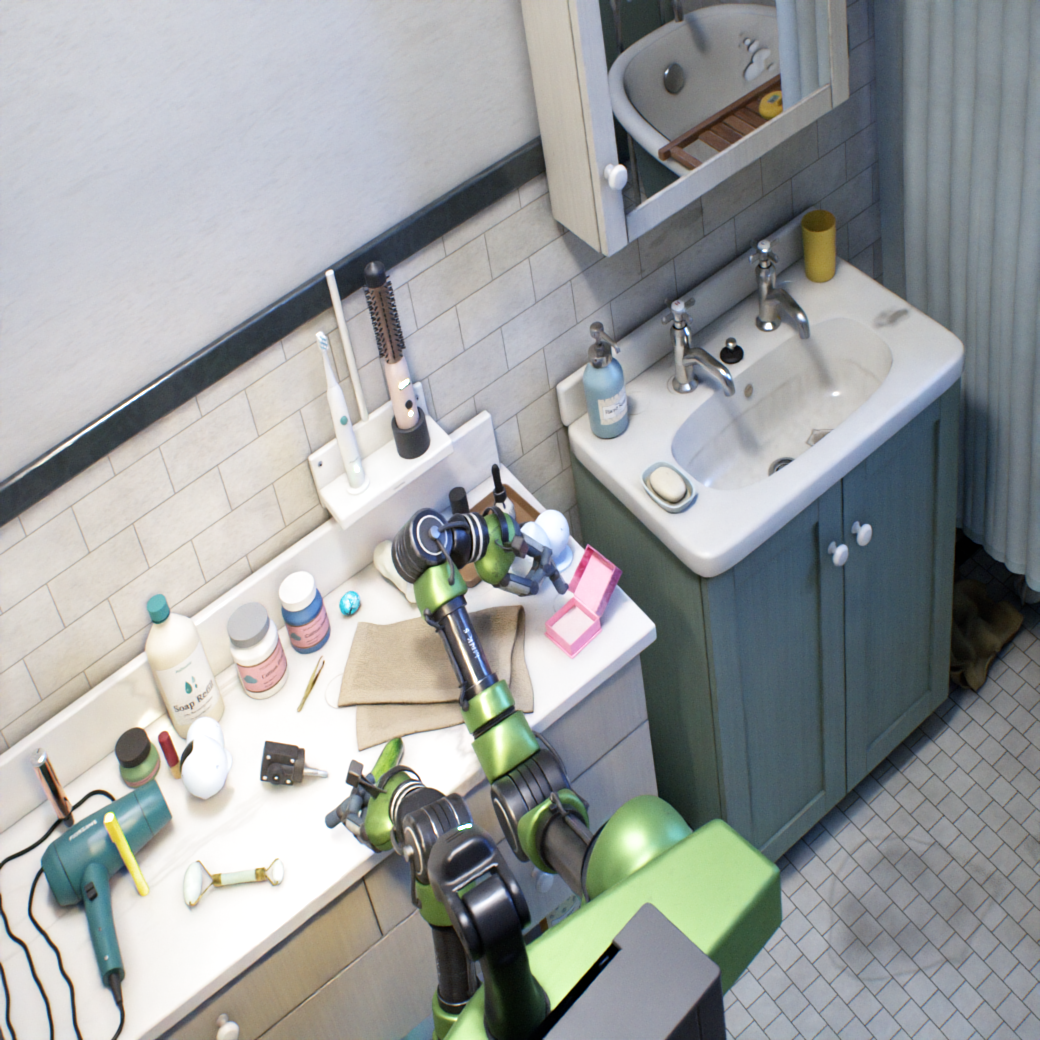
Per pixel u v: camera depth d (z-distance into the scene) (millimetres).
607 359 2340
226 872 1944
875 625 2602
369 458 2220
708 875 1371
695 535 2218
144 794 1969
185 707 2085
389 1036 2150
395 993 2116
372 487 2171
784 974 2648
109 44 1735
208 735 2024
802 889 2763
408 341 2204
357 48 1954
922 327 2448
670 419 2415
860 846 2800
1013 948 2576
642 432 2407
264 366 2062
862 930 2674
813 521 2333
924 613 2698
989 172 2383
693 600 2290
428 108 2065
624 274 2425
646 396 2468
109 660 2098
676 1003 1138
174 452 2026
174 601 2129
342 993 2042
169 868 1967
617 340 2478
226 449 2079
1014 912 2626
